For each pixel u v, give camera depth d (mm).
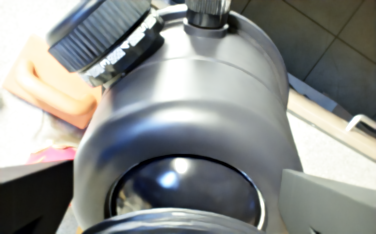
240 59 128
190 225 71
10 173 74
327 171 532
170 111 98
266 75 134
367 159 534
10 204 69
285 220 98
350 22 1396
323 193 80
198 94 101
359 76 1482
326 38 1410
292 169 104
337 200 75
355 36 1418
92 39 117
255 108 105
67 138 473
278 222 109
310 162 524
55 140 472
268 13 1353
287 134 109
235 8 1334
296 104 686
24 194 74
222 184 101
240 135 98
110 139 101
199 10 131
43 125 464
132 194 103
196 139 97
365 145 742
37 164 87
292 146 107
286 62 1430
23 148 473
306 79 1465
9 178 70
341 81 1483
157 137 98
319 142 513
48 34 122
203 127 97
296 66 1440
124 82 120
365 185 549
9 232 70
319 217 82
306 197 88
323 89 1488
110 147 101
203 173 100
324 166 529
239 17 150
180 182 99
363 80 1491
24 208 75
